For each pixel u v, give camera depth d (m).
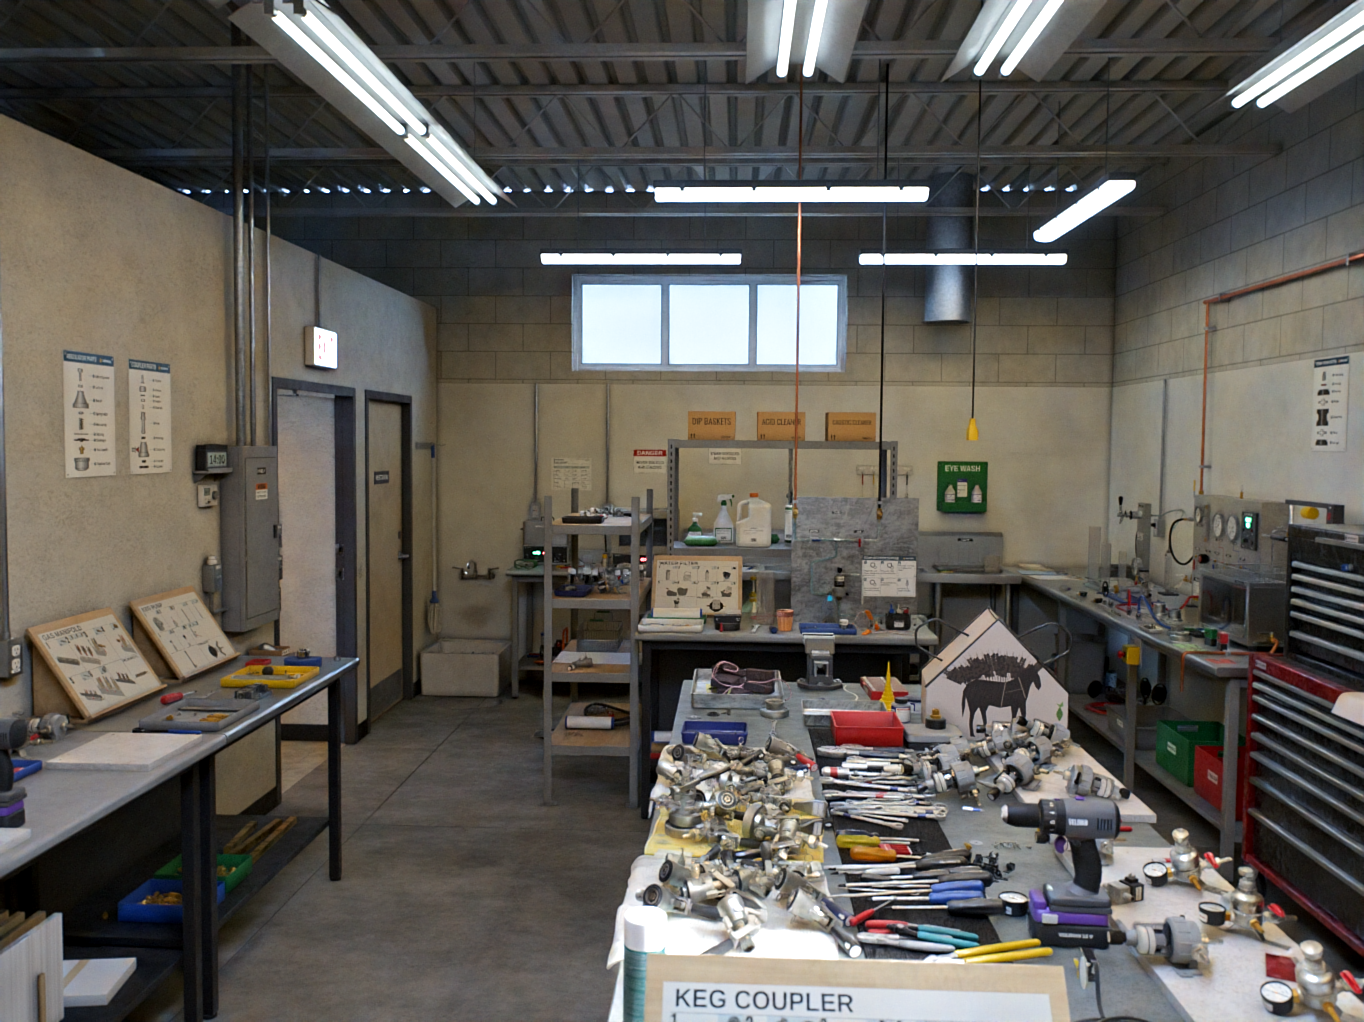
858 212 7.187
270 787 5.413
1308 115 5.342
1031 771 2.776
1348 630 3.918
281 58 3.332
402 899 4.387
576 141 6.851
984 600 8.215
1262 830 4.354
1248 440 5.922
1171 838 5.144
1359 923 3.675
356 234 8.305
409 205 8.274
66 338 3.726
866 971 1.247
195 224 4.601
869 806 2.647
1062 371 8.102
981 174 7.631
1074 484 8.137
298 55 3.370
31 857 2.446
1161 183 7.193
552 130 6.707
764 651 5.854
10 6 4.774
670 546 5.905
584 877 4.624
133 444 4.141
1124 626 5.612
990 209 7.144
